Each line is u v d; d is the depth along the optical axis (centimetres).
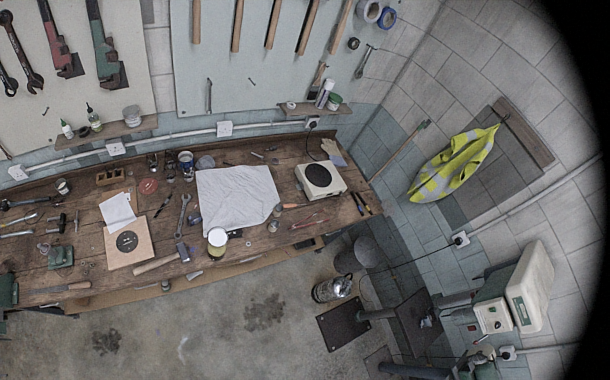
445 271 110.2
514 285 42.1
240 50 78.8
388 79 115.5
